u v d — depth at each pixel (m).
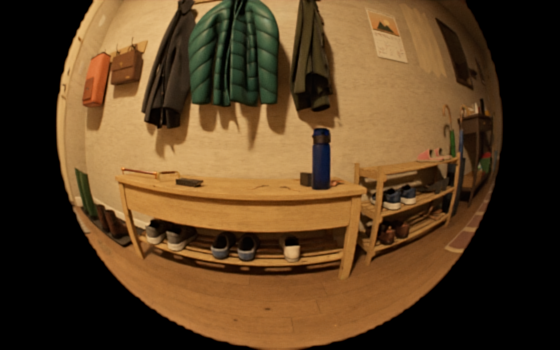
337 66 1.161
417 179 1.116
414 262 0.578
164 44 0.920
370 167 1.055
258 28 0.935
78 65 0.715
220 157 1.068
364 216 1.072
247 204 0.687
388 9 1.259
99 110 1.036
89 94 0.831
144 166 1.029
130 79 0.983
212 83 1.109
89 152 0.987
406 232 0.768
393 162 1.118
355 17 1.217
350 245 0.679
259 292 0.596
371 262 0.760
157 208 0.659
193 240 0.834
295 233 1.042
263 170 1.073
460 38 1.368
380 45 1.196
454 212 0.861
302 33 1.020
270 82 0.956
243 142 1.084
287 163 1.084
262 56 0.940
